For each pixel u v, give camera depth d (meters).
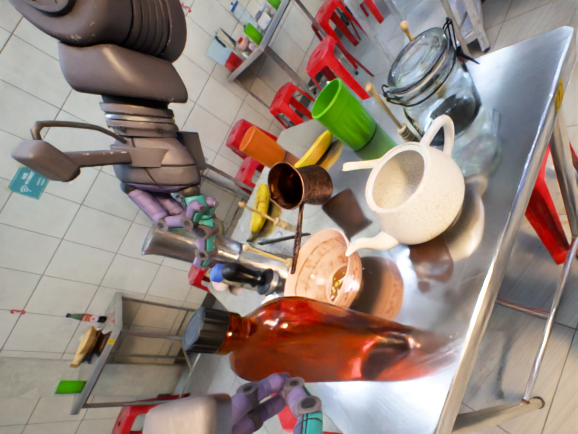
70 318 2.165
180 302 2.667
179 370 2.740
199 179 0.208
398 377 0.316
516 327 0.954
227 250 0.749
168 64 0.185
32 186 1.896
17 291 1.951
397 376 0.317
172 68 0.187
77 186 2.041
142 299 2.456
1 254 1.868
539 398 0.822
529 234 1.035
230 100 2.593
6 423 2.050
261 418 0.149
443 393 0.277
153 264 2.457
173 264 2.561
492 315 1.020
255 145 0.748
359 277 0.369
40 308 2.044
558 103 0.330
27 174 1.870
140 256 2.381
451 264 0.322
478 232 0.314
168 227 0.211
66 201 2.019
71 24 0.140
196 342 0.172
